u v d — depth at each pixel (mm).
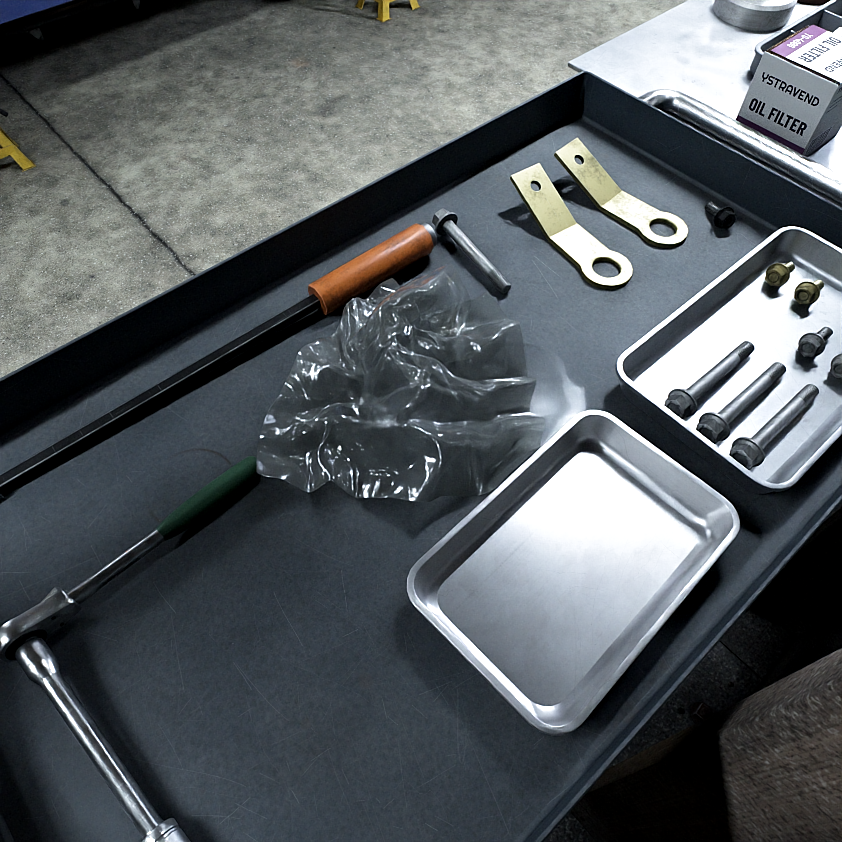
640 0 2708
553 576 455
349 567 460
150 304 532
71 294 1765
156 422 525
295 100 2281
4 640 401
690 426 492
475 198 681
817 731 339
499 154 716
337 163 2090
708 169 679
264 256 581
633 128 719
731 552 469
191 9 2625
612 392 546
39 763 392
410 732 403
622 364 525
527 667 422
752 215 669
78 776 388
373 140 2159
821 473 506
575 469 502
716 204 680
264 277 597
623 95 706
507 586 451
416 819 378
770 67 667
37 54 2427
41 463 492
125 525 476
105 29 2532
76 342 507
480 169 707
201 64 2402
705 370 556
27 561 460
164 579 454
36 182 2021
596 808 769
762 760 400
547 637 432
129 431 520
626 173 706
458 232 627
